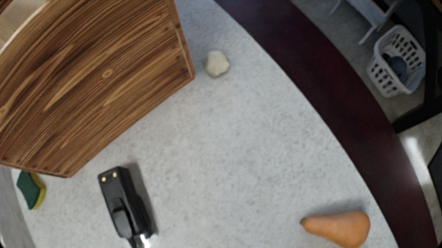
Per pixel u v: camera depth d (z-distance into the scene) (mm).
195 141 372
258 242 318
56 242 319
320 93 1282
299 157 355
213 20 447
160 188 351
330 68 1331
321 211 325
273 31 1432
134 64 268
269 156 359
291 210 330
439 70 1073
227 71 407
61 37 157
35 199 321
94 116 288
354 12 1492
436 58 628
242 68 408
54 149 266
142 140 377
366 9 1195
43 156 255
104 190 313
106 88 264
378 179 1099
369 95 1264
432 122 1170
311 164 350
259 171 352
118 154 371
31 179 335
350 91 1278
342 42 1394
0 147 170
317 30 1428
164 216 337
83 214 339
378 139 1173
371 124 1205
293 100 385
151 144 374
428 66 702
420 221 962
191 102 393
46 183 358
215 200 342
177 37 282
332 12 1455
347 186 334
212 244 320
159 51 281
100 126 317
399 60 1142
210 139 372
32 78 160
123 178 321
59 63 178
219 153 364
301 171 348
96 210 341
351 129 1205
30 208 316
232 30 436
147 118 388
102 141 353
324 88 1291
